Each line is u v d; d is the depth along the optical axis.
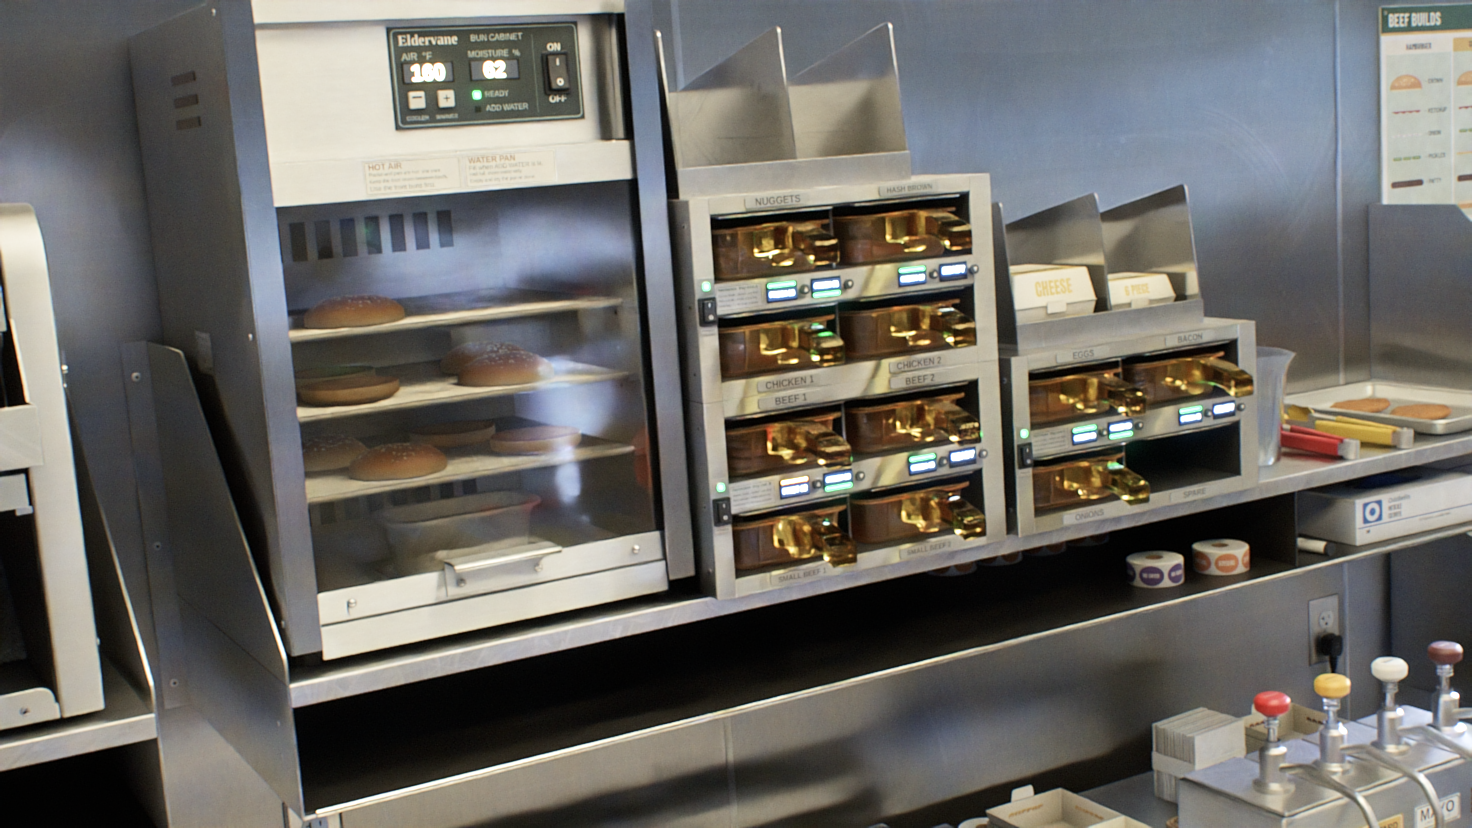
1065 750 2.825
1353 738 2.443
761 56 1.977
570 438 1.923
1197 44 2.808
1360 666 3.145
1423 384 2.981
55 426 1.589
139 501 2.074
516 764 1.826
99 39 2.004
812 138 2.183
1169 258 2.296
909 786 2.679
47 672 1.655
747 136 2.028
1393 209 2.987
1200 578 2.351
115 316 2.044
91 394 2.040
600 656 2.183
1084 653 2.824
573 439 1.927
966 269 2.015
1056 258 2.264
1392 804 2.291
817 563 1.958
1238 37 2.849
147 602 2.095
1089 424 2.130
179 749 2.131
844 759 2.615
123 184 2.033
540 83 1.825
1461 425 2.535
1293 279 2.966
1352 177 3.009
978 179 2.012
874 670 2.050
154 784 1.692
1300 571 2.363
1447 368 2.936
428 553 1.860
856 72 2.081
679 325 1.891
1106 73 2.724
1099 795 2.753
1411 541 2.468
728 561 1.902
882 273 1.961
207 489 1.884
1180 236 2.274
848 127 2.111
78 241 2.015
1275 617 3.028
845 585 2.004
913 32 2.542
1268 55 2.885
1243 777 2.329
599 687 2.058
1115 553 2.515
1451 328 2.918
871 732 2.634
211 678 2.002
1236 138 2.870
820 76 2.149
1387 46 3.011
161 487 2.085
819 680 2.027
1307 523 2.538
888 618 2.263
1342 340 3.035
